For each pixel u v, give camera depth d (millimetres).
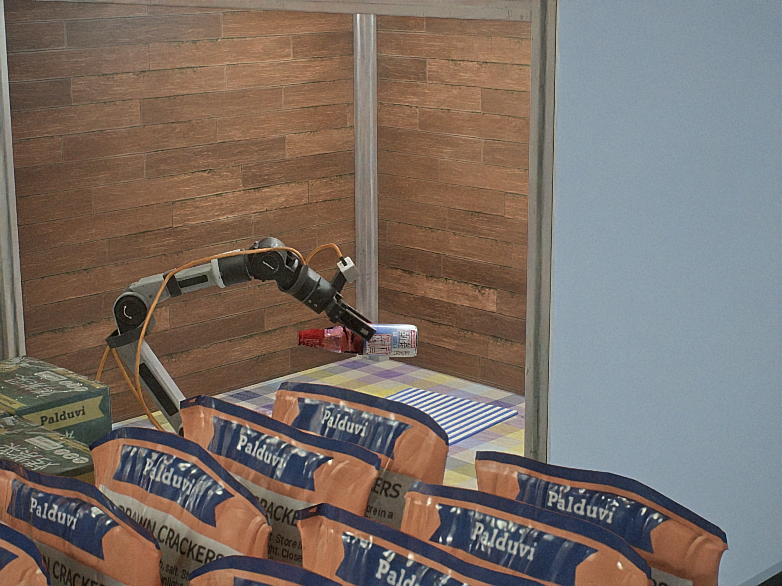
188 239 3217
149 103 3083
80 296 3038
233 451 861
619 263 1960
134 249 3117
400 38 3417
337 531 711
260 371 3434
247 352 3395
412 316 3547
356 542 698
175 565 780
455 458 2932
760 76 2140
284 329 3467
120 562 710
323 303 2531
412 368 3551
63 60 2916
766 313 2265
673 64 1975
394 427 865
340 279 2543
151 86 3079
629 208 1956
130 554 704
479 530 729
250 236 3344
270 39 3291
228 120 3243
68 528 741
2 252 2843
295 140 3394
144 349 2560
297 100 3379
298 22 3342
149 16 3047
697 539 707
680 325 2093
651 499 728
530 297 1896
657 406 2085
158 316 3192
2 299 2869
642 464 2081
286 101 3355
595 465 1997
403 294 3556
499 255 3313
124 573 708
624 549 670
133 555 703
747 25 2092
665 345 2074
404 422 862
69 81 2934
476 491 738
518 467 796
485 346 3392
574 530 690
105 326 3095
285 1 2134
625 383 2017
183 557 776
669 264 2047
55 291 2992
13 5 2817
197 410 902
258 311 3399
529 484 784
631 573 666
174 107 3131
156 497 801
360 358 3638
